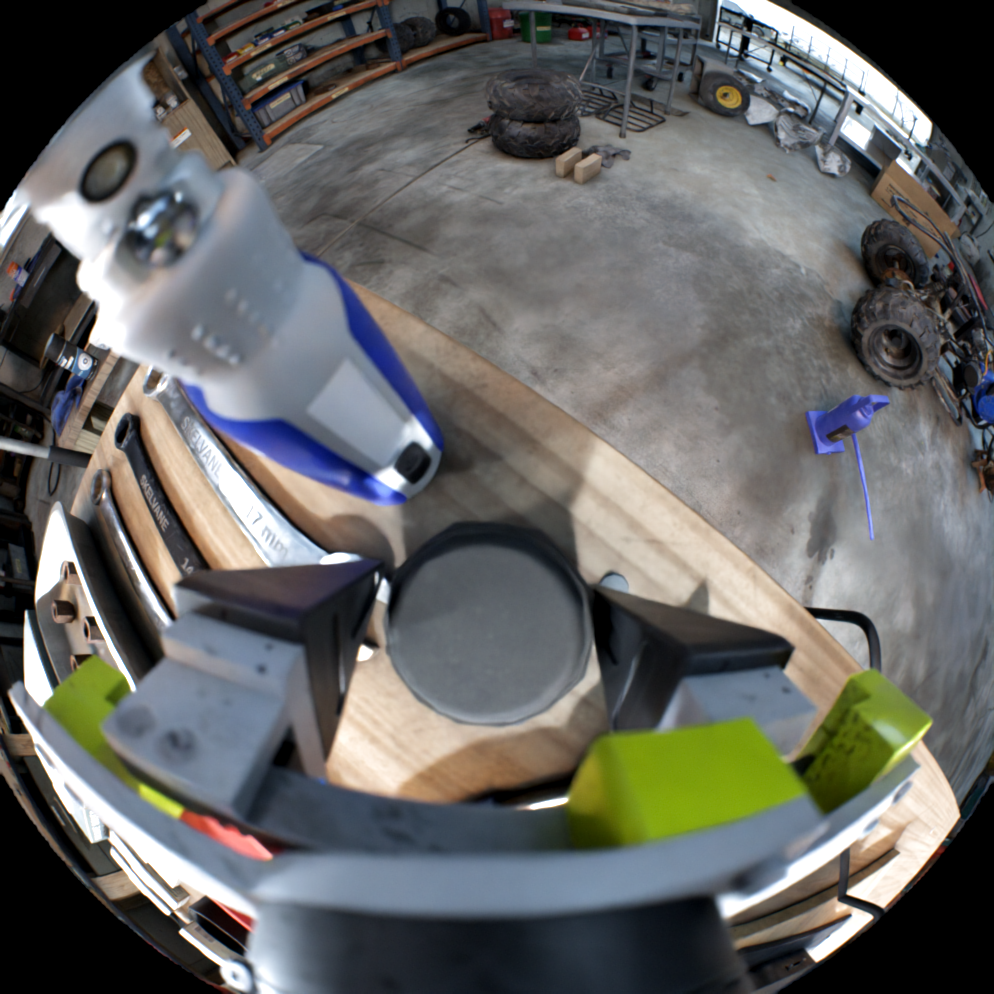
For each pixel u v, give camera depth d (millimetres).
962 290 411
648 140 1216
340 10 771
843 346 949
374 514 137
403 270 1118
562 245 1089
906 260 739
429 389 145
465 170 1218
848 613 133
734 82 976
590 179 1158
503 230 1121
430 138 1308
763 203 1101
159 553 143
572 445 136
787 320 982
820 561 838
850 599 803
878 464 864
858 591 803
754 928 67
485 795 114
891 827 69
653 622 70
